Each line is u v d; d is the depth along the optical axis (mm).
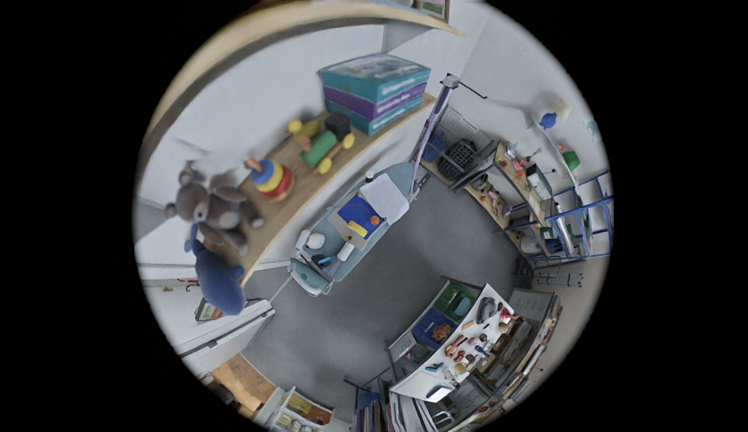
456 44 412
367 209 823
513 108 764
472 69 756
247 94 155
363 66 228
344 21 133
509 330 1067
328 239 776
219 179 223
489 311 724
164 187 84
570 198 665
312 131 304
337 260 719
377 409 445
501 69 538
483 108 1047
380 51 283
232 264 237
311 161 254
